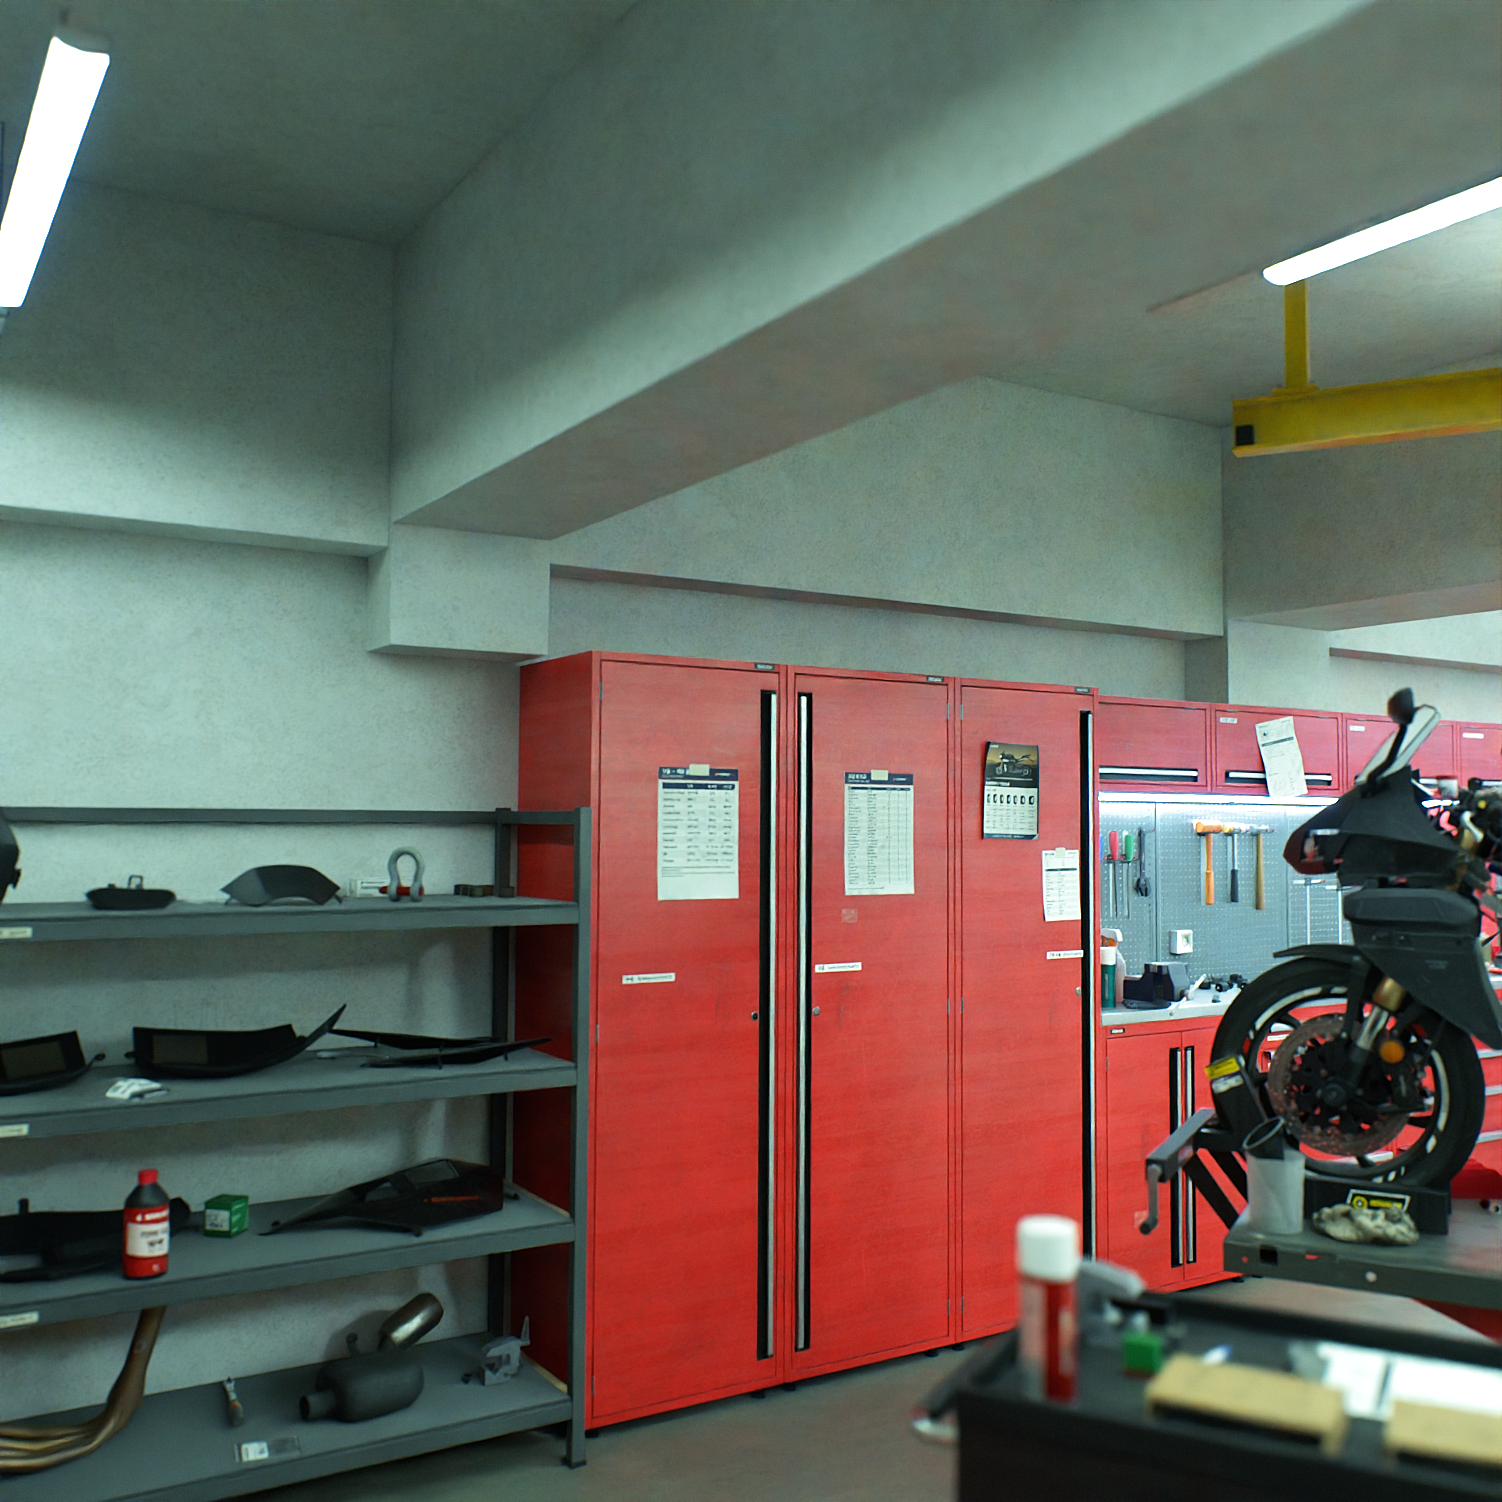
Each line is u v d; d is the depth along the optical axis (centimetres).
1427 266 396.0
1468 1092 321.4
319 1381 350.8
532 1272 399.7
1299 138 165.6
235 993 376.3
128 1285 307.6
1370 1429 162.6
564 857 391.2
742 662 405.2
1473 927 310.8
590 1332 372.5
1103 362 479.9
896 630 494.9
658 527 426.2
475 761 413.4
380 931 397.0
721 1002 397.0
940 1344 431.4
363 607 398.3
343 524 377.2
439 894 400.5
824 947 415.6
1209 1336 191.9
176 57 291.5
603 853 380.2
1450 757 609.4
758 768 406.5
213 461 360.7
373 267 384.3
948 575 483.3
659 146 260.4
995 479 496.1
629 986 382.5
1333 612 531.7
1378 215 186.3
